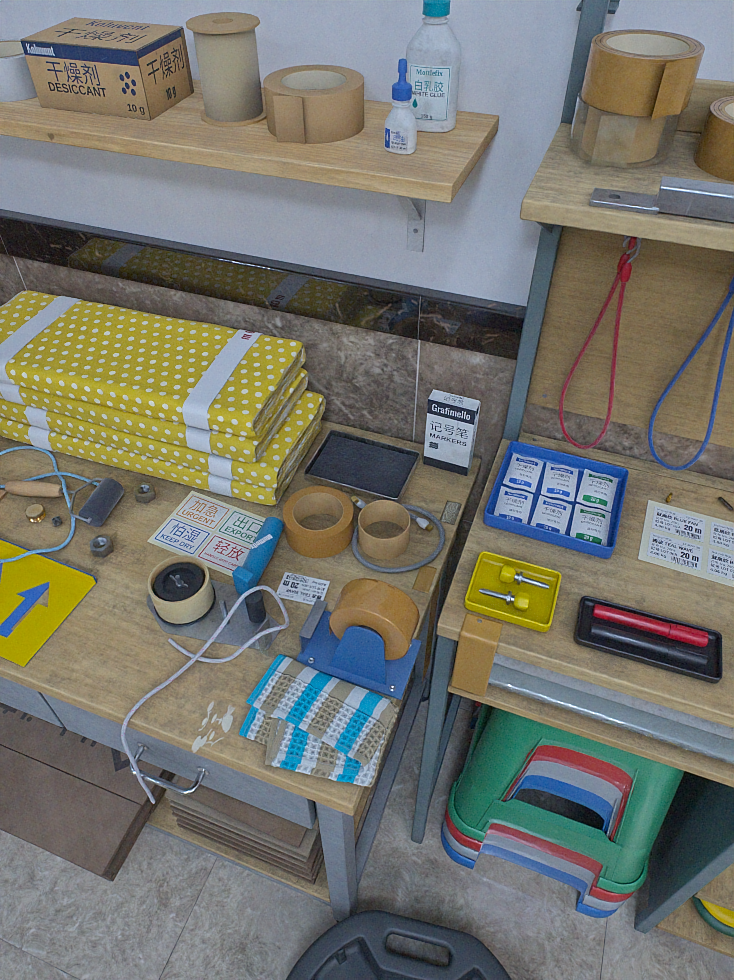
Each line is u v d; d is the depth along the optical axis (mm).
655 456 1026
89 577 1021
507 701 985
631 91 645
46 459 1216
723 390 948
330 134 792
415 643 949
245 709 890
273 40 895
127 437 1117
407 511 1060
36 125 848
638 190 656
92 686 914
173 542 1081
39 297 1227
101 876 1338
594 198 633
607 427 984
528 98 835
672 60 624
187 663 925
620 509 981
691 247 837
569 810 1562
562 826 1224
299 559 1058
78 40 829
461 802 1341
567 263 905
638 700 975
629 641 843
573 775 1142
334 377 1226
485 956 1239
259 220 1085
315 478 1159
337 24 855
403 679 912
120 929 1409
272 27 884
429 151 778
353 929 1270
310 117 776
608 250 875
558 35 781
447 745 1668
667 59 623
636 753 945
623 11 745
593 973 1351
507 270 994
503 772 1188
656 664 831
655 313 908
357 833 1532
